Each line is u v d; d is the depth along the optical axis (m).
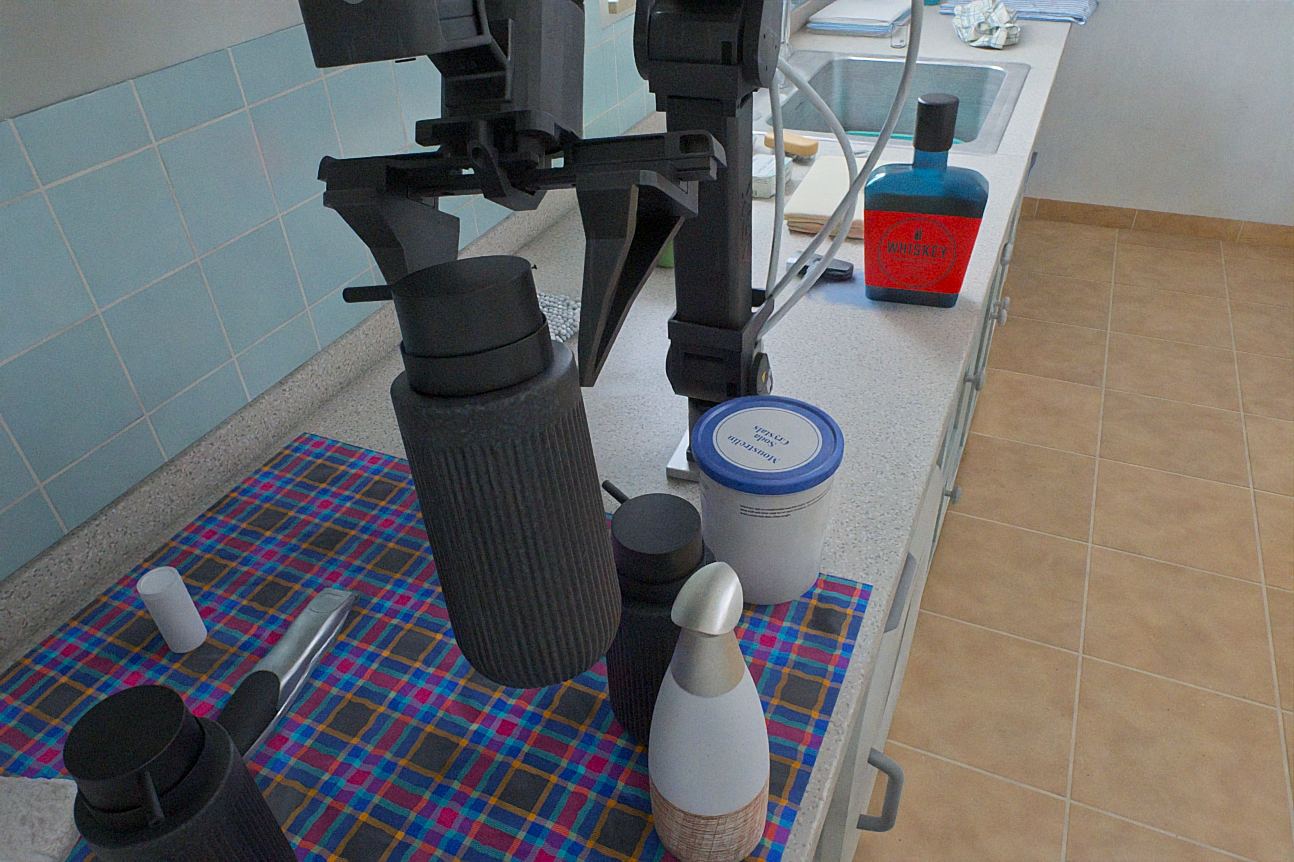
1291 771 1.527
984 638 1.787
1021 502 2.107
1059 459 2.229
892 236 1.017
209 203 0.775
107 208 0.693
